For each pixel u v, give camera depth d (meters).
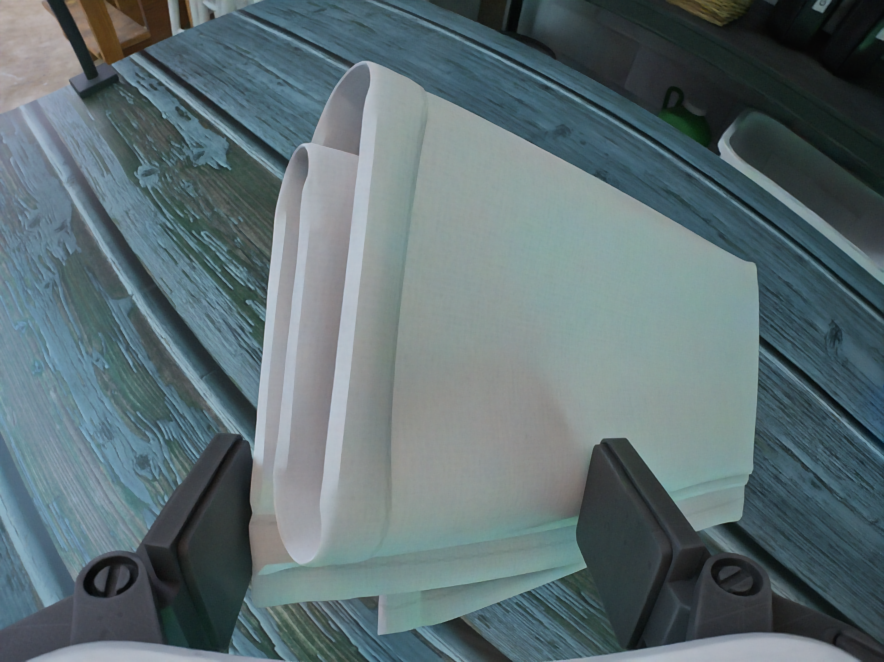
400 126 0.084
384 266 0.081
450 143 0.093
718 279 0.175
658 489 0.086
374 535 0.078
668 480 0.142
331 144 0.106
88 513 0.263
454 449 0.091
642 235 0.137
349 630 0.254
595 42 1.645
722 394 0.181
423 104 0.089
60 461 0.277
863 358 0.409
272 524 0.096
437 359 0.093
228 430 0.311
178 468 0.292
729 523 0.310
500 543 0.130
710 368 0.176
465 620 0.265
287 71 0.553
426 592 0.127
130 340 0.336
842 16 1.035
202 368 0.333
